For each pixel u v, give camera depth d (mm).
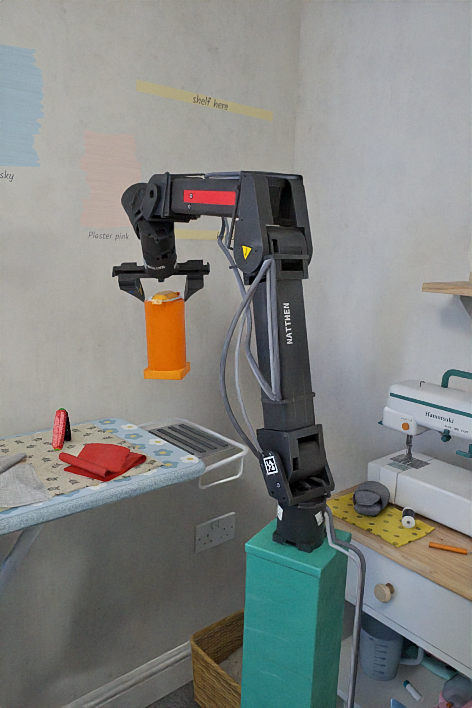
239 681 1567
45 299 1211
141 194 913
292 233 699
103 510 1398
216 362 1550
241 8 1401
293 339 695
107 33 1196
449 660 974
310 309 1612
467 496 1079
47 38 1121
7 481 919
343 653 1289
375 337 1451
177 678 1645
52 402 1262
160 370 1069
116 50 1215
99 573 1424
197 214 798
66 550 1351
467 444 1288
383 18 1339
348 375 1532
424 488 1133
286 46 1513
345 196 1477
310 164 1557
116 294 1317
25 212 1152
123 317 1340
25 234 1160
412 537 1063
